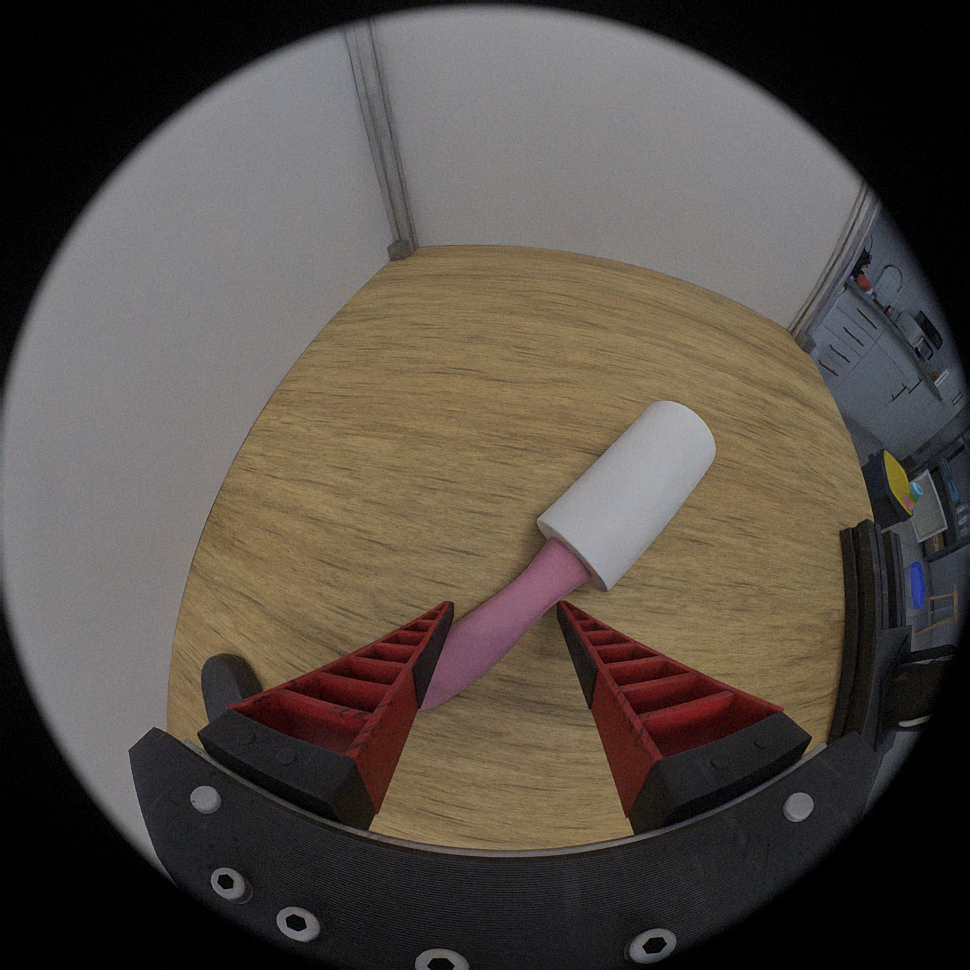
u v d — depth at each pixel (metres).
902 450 0.722
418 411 0.220
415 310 0.284
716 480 0.182
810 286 0.190
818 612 0.128
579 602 0.158
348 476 0.201
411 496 0.191
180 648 0.147
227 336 0.171
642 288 0.295
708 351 0.242
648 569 0.162
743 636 0.136
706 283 0.301
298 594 0.167
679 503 0.127
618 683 0.075
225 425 0.200
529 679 0.143
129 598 0.108
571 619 0.119
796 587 0.141
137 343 0.089
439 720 0.135
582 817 0.101
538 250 0.347
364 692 0.067
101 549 0.086
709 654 0.135
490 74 0.093
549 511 0.139
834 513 0.158
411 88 0.111
